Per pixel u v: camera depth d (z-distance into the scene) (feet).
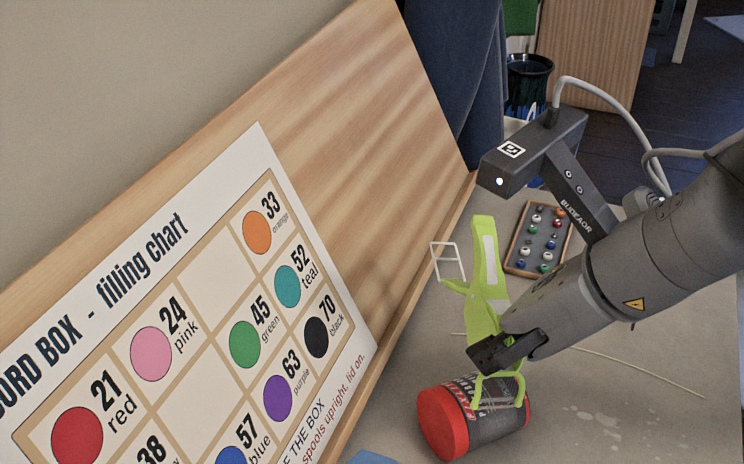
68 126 2.048
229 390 2.279
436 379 2.990
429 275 3.419
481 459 2.682
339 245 2.939
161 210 2.192
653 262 1.861
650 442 2.767
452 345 3.149
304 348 2.624
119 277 2.018
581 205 2.002
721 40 13.254
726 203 1.752
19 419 1.706
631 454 2.720
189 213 2.285
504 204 4.040
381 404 2.876
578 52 10.494
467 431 2.547
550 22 10.412
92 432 1.857
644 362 3.102
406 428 2.785
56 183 2.051
